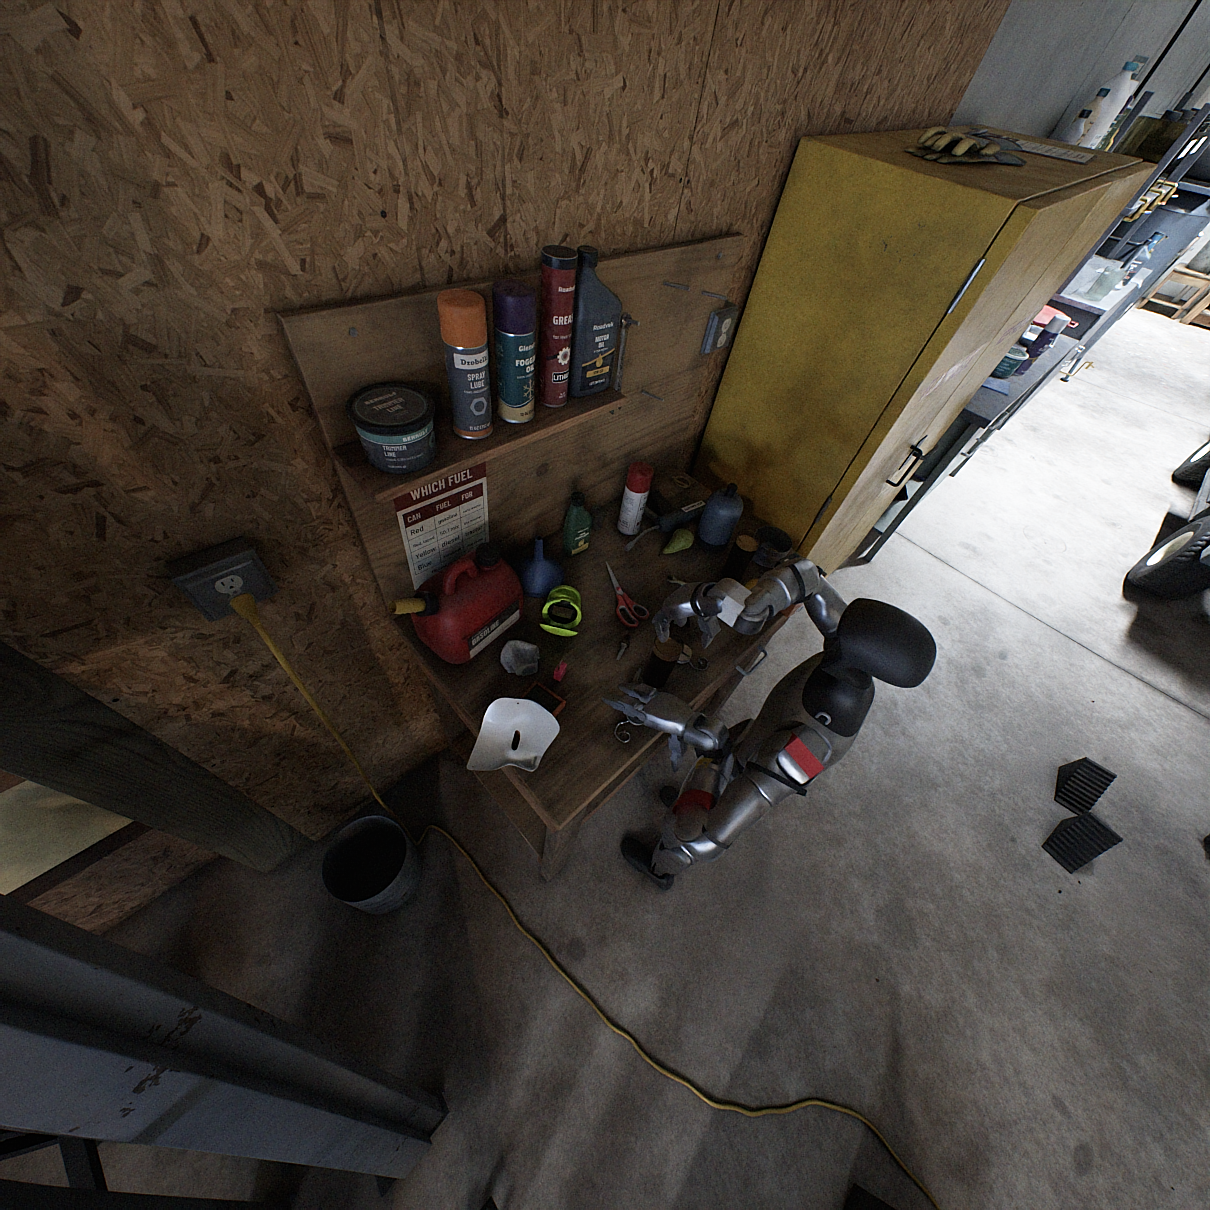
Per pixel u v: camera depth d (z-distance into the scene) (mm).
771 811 1809
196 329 577
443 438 792
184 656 828
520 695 1018
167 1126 603
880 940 1599
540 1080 1296
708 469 1669
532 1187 1192
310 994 1342
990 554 2943
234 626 857
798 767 743
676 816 787
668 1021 1401
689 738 855
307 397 703
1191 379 5093
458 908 1498
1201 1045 1564
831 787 1898
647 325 1063
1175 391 4857
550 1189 1194
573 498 1142
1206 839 1973
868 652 672
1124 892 1810
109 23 431
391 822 1415
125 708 818
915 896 1696
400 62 561
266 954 1381
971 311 998
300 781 1288
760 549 1327
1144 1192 1346
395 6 535
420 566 1043
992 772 2033
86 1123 529
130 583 700
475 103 629
